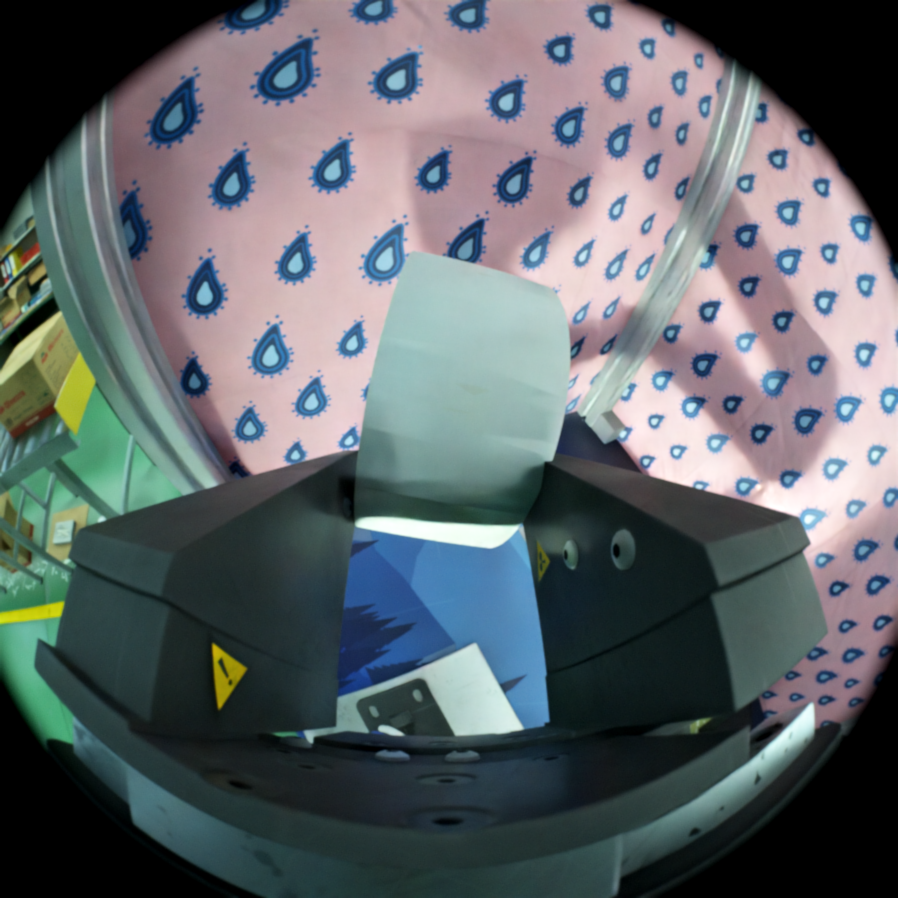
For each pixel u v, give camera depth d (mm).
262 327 197
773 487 264
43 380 347
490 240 218
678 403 389
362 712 239
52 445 401
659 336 381
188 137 67
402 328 74
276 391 247
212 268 143
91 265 68
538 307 83
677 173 189
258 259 156
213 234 127
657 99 107
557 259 258
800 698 154
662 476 448
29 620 437
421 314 75
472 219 197
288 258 167
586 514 56
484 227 206
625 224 242
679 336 352
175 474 204
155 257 113
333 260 183
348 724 236
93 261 67
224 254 141
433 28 58
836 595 149
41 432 413
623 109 123
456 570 362
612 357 438
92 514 944
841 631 122
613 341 416
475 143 144
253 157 101
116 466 1122
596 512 52
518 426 79
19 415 321
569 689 55
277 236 151
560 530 70
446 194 173
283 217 143
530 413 78
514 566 373
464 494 86
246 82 57
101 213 56
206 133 72
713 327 297
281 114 86
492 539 102
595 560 52
